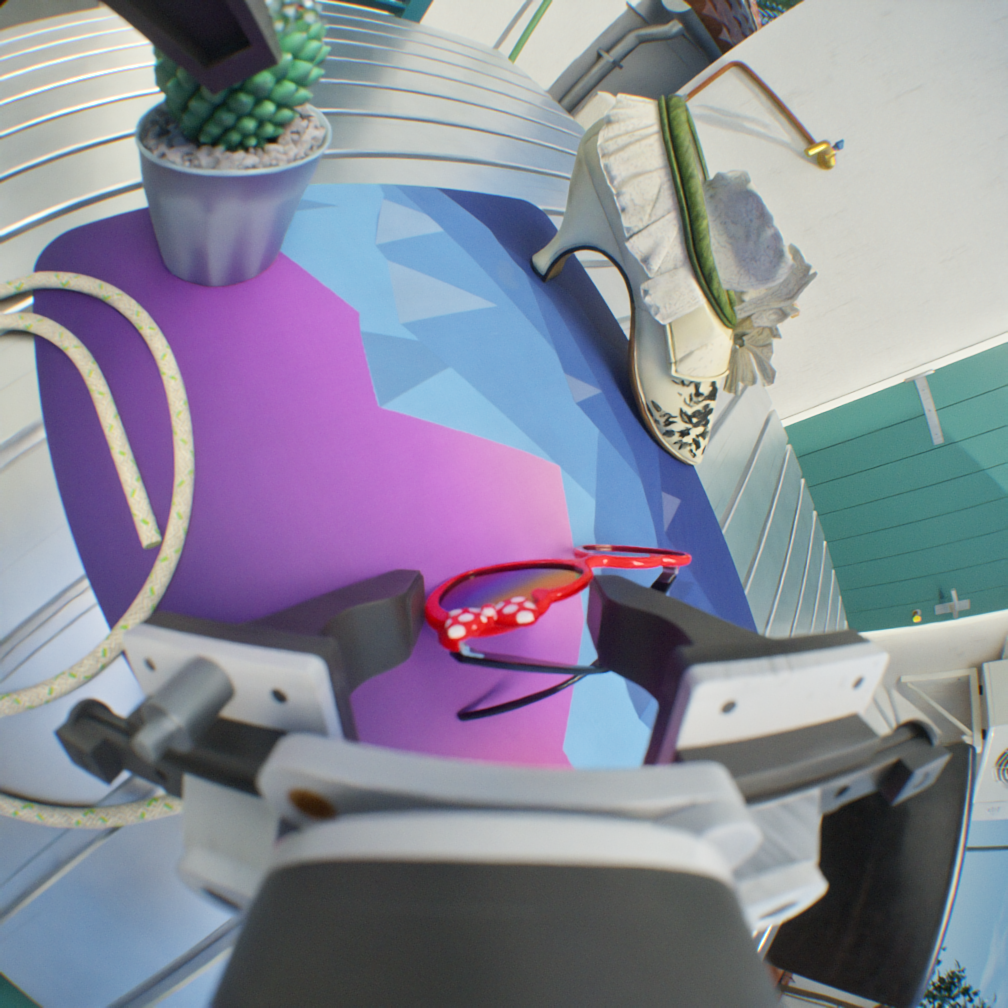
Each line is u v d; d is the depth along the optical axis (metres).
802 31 0.335
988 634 0.714
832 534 1.049
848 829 0.420
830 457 0.953
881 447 0.827
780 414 1.003
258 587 0.111
